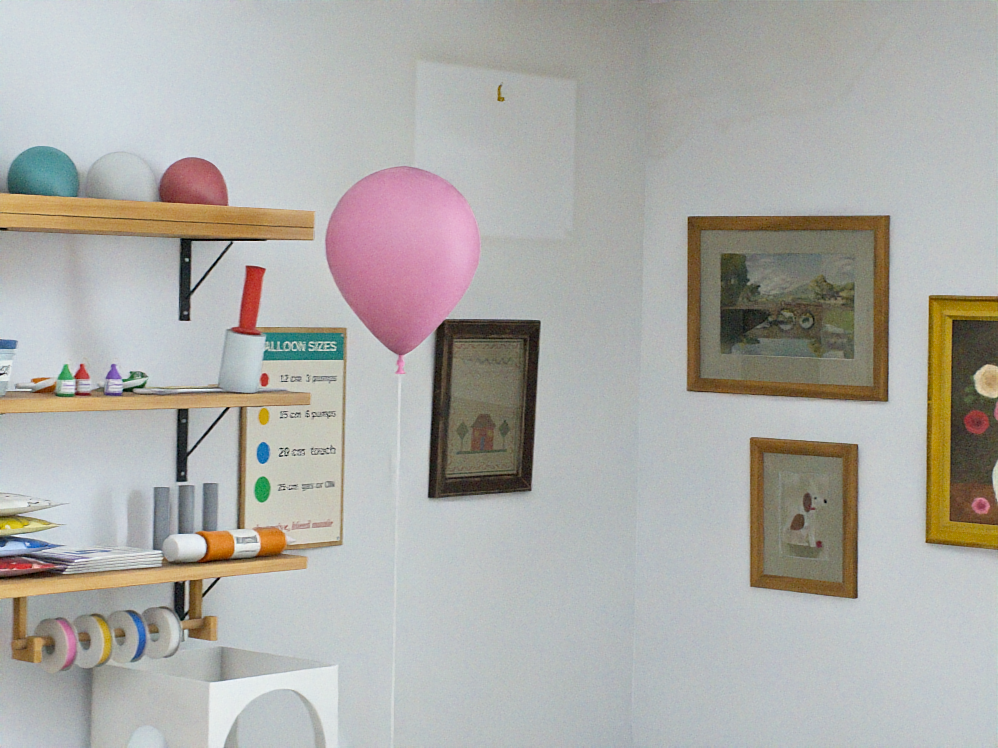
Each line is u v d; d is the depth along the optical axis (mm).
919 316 4927
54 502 3931
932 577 4913
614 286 5313
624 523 5373
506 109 5020
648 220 5377
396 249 3943
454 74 4895
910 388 4942
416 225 3948
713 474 5268
